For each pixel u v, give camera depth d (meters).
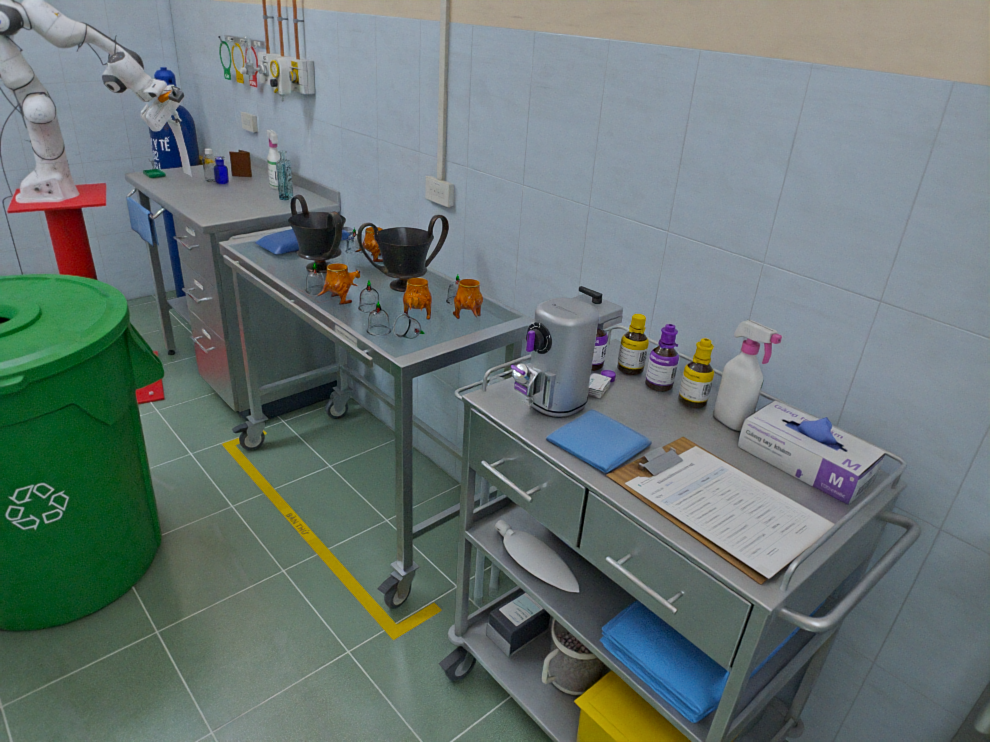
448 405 2.554
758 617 1.022
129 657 1.872
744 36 1.348
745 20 1.337
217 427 2.876
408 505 1.933
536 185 1.895
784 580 1.021
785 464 1.294
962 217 1.153
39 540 1.784
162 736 1.679
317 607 2.073
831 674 1.613
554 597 1.476
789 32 1.282
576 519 1.292
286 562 2.227
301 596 2.106
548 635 1.843
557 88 1.742
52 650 1.872
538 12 1.719
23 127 3.284
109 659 1.861
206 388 3.145
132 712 1.729
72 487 1.787
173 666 1.858
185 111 3.468
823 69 1.254
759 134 1.382
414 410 2.755
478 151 2.035
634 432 1.365
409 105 2.221
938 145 1.150
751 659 1.056
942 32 1.099
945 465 1.288
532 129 1.847
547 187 1.866
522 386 1.390
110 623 1.967
